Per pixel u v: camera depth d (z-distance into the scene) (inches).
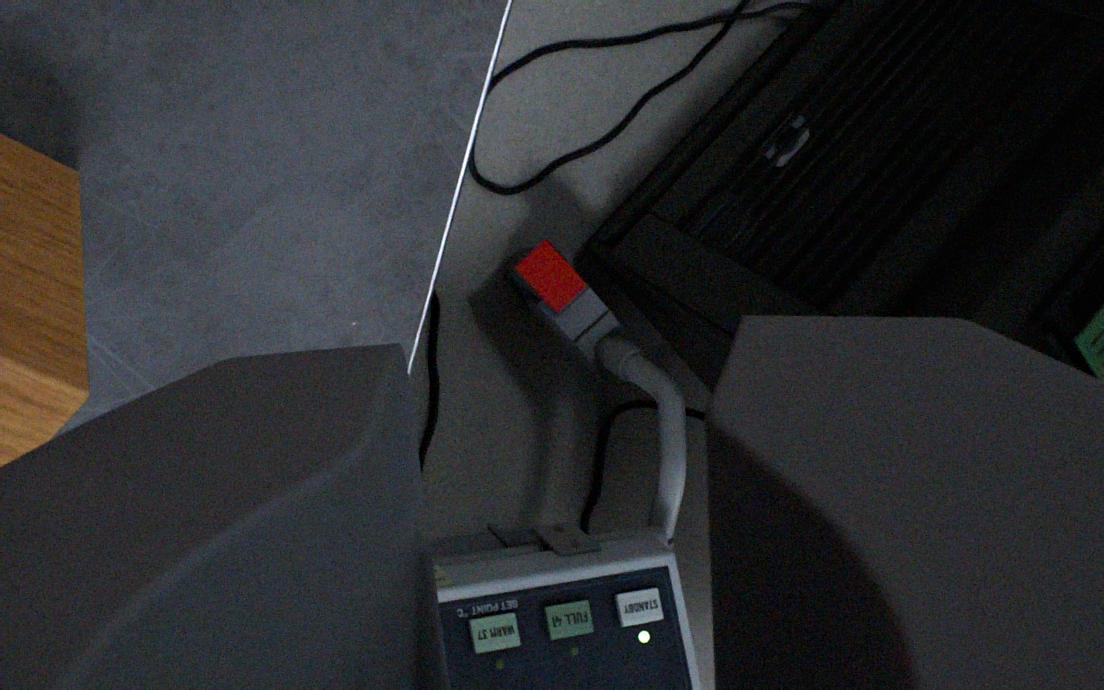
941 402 3.33
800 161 61.44
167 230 15.29
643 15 57.40
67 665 2.40
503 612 46.43
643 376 53.76
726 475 3.20
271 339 16.26
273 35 15.08
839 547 2.63
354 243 16.32
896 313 55.04
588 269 60.34
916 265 48.17
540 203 58.27
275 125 15.43
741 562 3.21
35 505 3.09
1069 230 46.42
